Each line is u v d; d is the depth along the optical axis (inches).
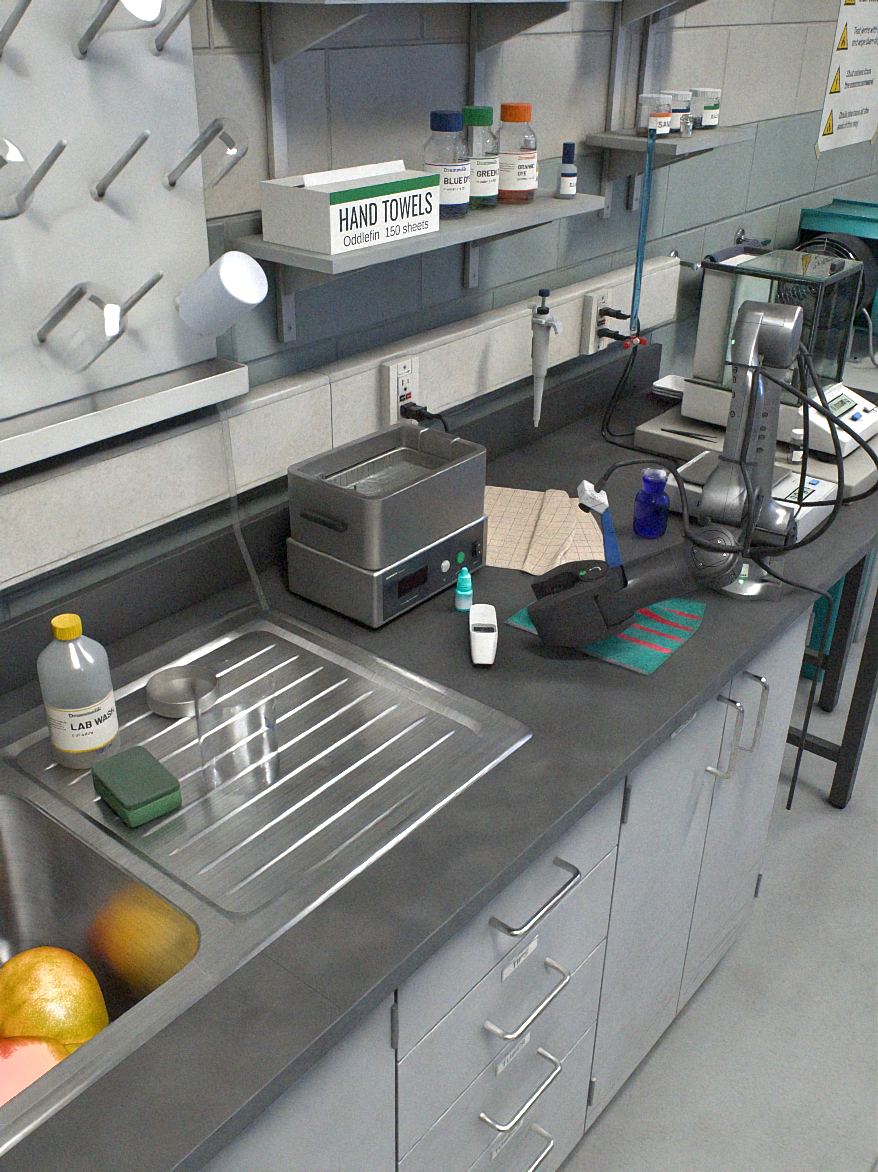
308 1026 38.91
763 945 89.57
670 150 77.63
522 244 80.30
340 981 40.67
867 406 84.20
